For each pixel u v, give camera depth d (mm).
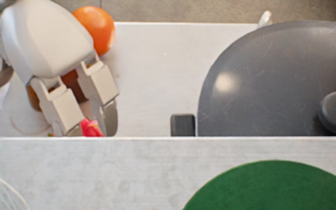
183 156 346
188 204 200
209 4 2186
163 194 336
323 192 205
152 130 969
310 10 2203
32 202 329
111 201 332
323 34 752
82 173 338
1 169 336
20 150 342
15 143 343
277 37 746
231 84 711
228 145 351
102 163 341
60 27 666
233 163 346
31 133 954
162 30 1051
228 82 714
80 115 663
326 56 727
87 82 688
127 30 1046
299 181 206
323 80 706
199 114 701
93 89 688
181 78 1013
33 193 332
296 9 2201
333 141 356
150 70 1016
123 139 349
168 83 1007
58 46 654
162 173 341
